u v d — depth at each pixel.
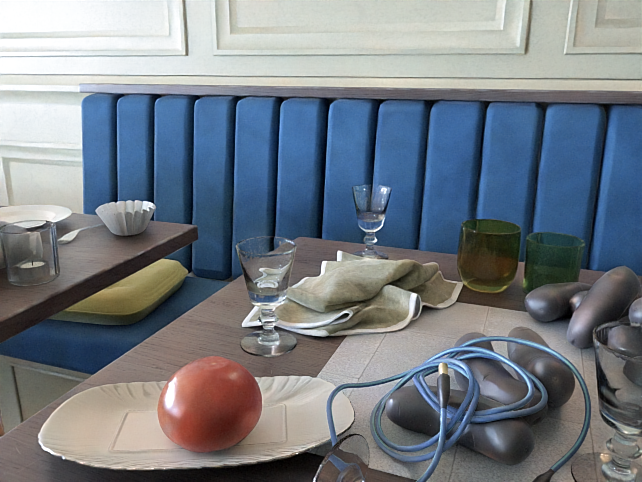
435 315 0.657
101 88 1.553
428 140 1.285
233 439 0.392
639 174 1.141
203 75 1.540
